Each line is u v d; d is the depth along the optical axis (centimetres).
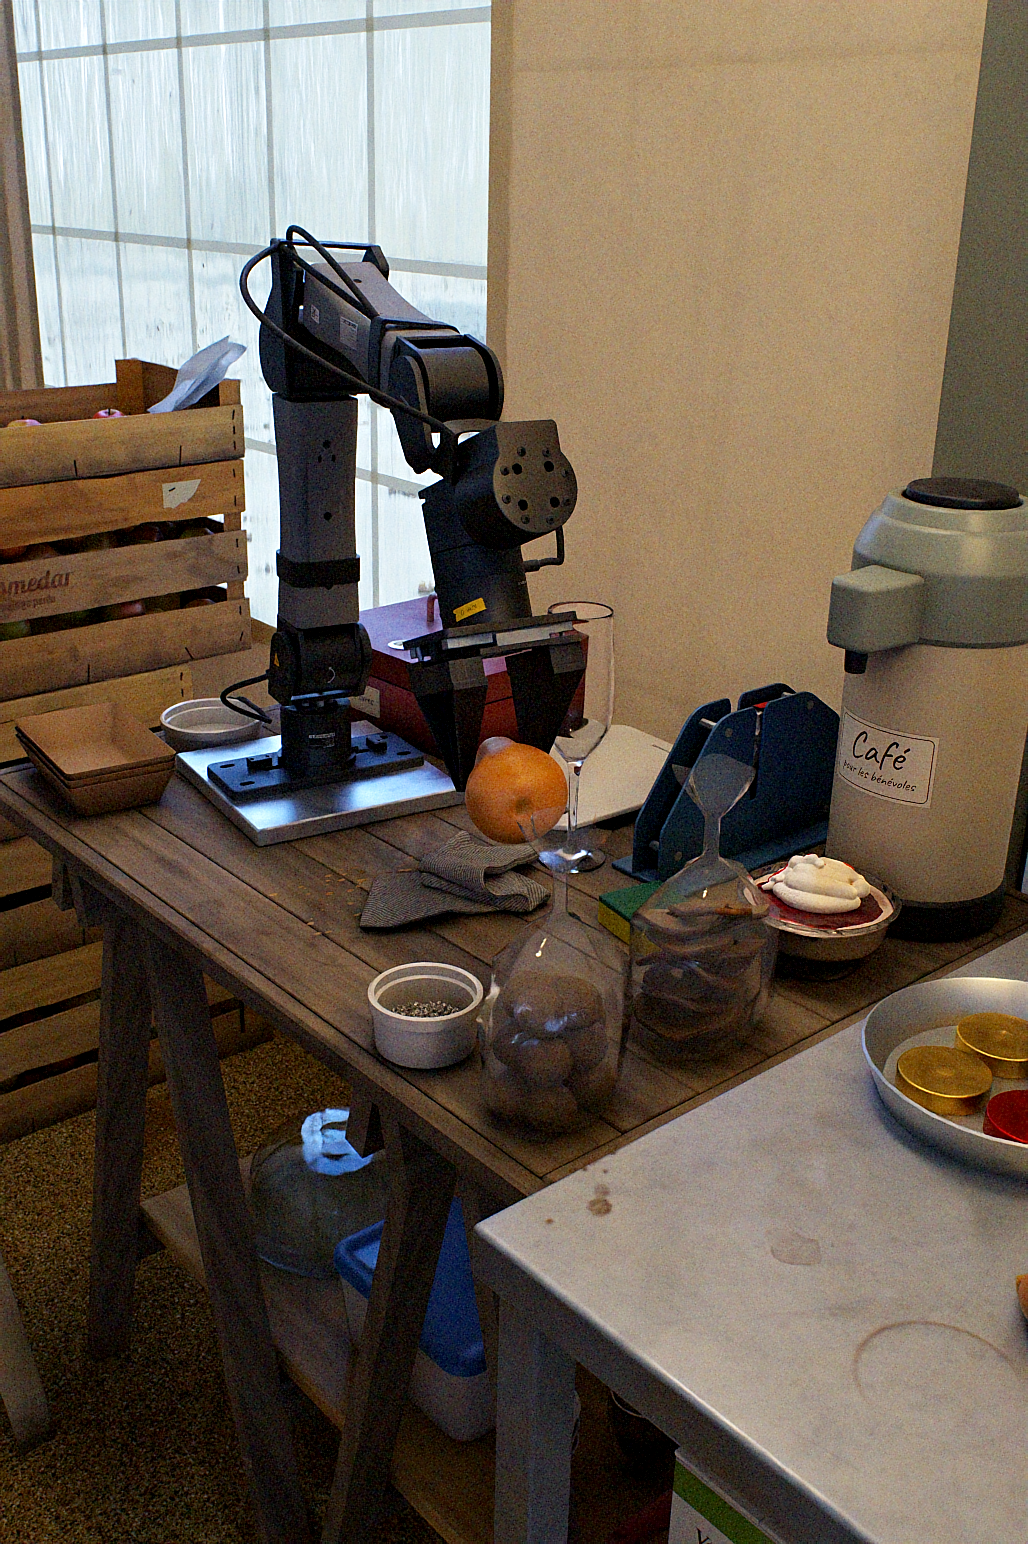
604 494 162.2
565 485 95.1
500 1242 72.5
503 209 162.8
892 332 130.0
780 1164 78.6
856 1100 84.1
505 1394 76.9
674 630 159.1
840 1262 71.6
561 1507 79.6
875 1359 65.7
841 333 134.3
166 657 206.5
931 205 124.1
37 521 188.5
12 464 184.5
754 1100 84.0
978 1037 87.4
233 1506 156.3
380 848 127.9
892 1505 58.4
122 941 140.8
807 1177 77.6
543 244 159.9
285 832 128.2
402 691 148.8
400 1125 97.1
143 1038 149.8
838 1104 83.8
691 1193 76.2
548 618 101.4
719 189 141.4
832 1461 60.4
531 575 173.8
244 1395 143.1
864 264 130.7
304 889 120.4
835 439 137.4
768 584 147.7
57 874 132.8
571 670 102.2
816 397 138.1
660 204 147.1
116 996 144.2
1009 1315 68.4
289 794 133.9
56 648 195.4
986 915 114.9
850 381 134.7
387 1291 114.7
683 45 140.6
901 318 128.9
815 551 142.2
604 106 149.3
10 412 212.5
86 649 198.3
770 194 137.1
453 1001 101.4
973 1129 81.1
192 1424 166.4
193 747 145.0
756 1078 86.0
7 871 200.6
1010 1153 76.4
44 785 139.1
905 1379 64.6
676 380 150.8
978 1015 89.7
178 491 200.0
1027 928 116.7
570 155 154.2
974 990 91.3
